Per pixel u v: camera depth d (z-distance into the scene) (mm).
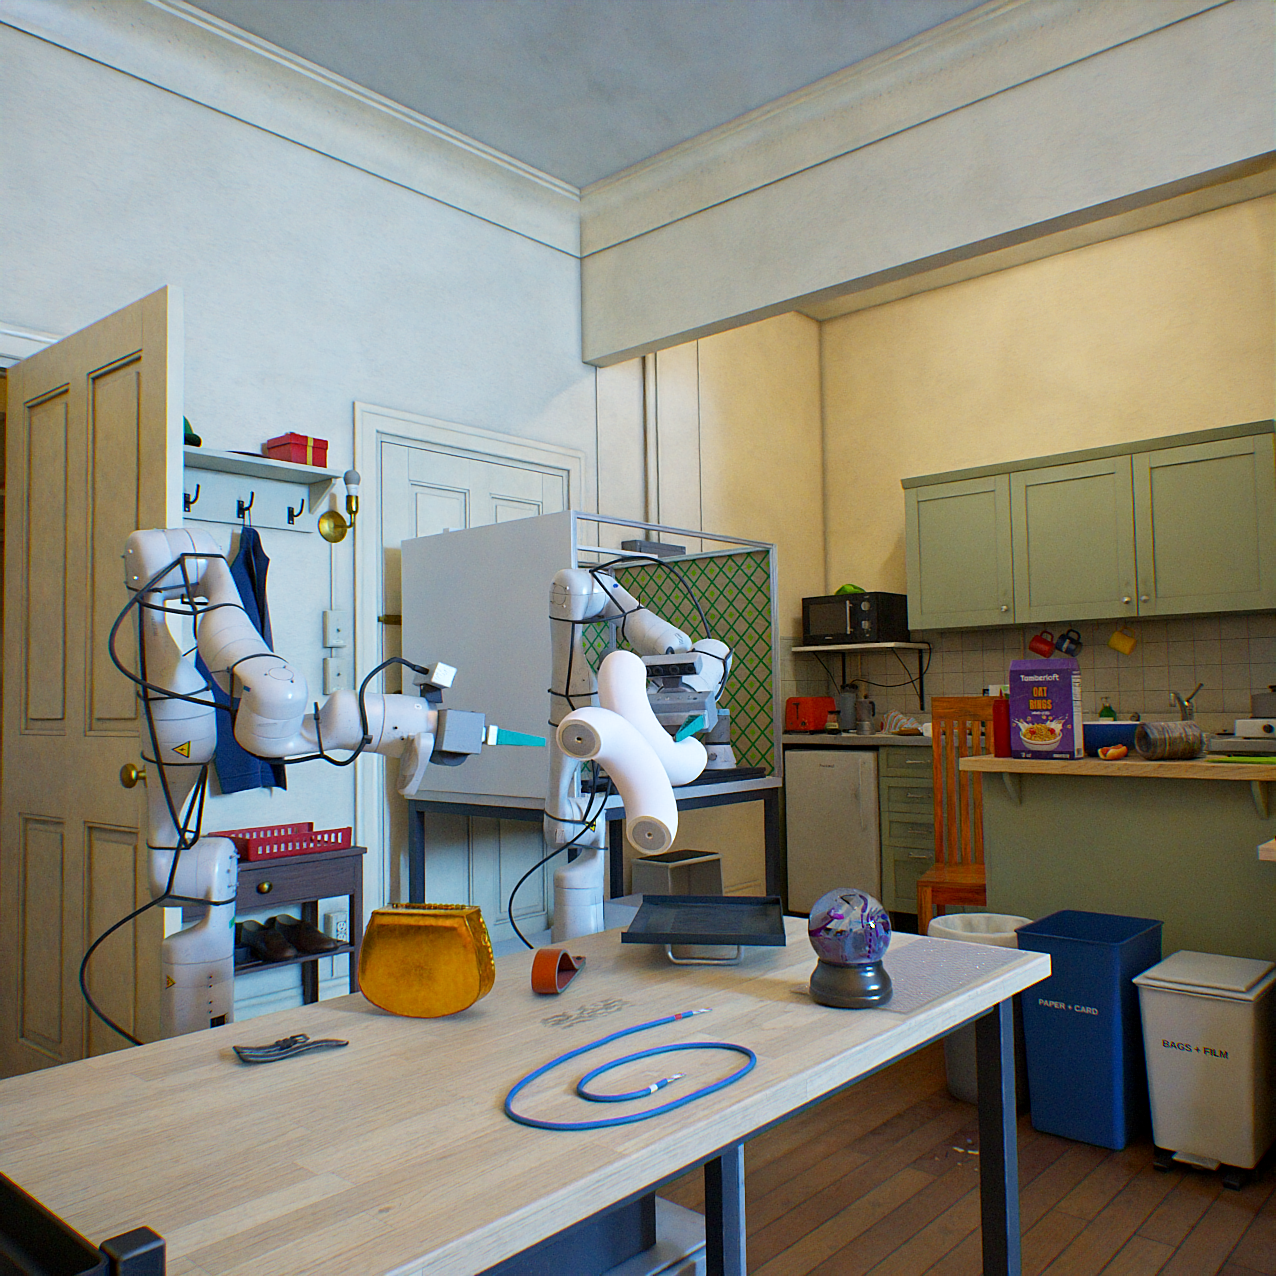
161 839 1434
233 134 3504
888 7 3316
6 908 2861
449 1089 1033
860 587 5892
